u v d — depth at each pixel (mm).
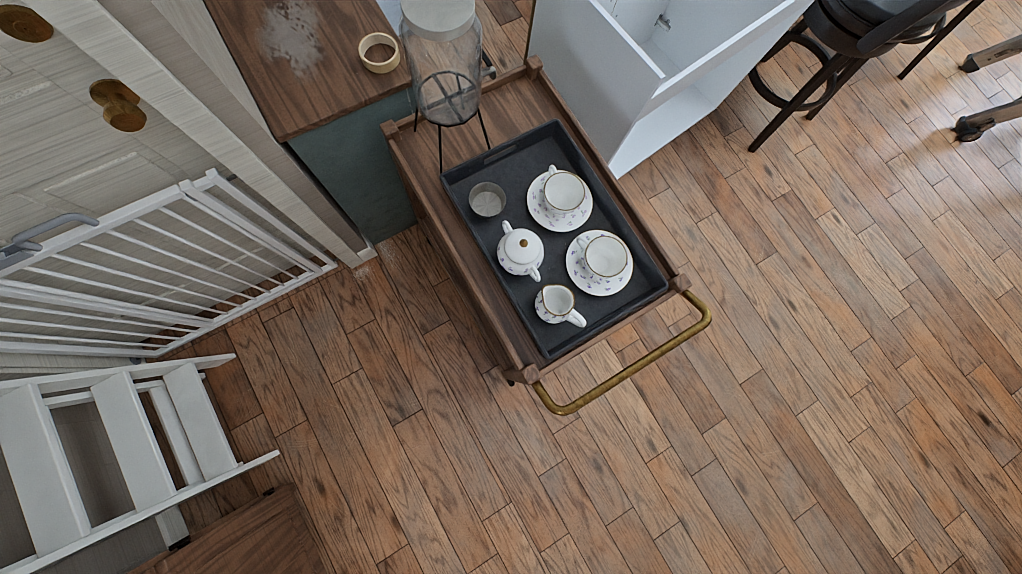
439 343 1547
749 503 1498
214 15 884
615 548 1431
